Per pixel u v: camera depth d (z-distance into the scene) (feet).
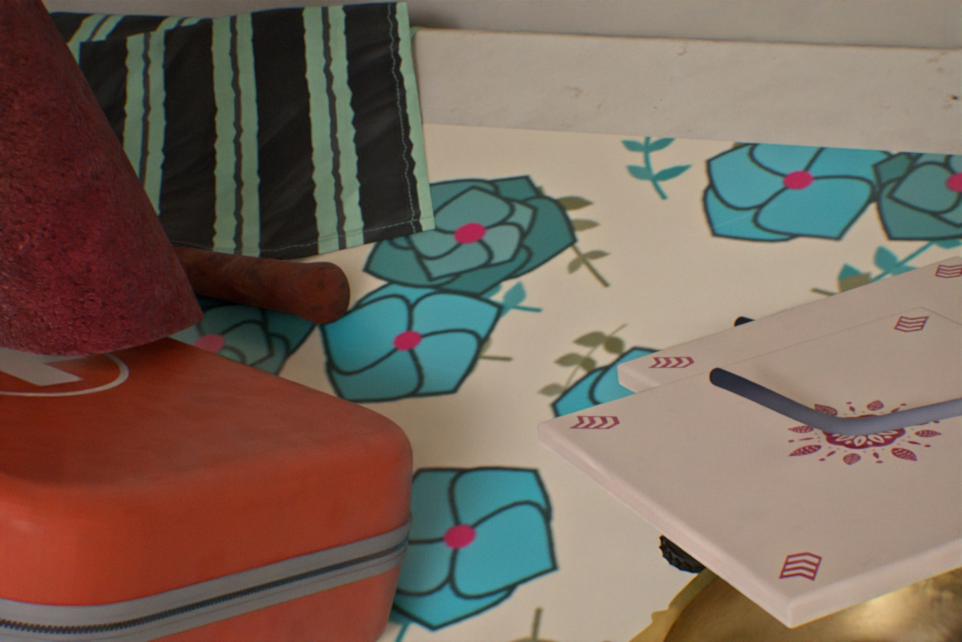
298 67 3.318
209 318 2.921
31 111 2.262
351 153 3.138
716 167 2.940
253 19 3.420
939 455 2.082
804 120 2.986
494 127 3.128
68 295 2.329
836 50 3.096
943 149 2.875
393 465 2.278
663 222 2.874
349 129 3.186
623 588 2.399
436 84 3.244
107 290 2.347
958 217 2.756
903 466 2.069
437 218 2.984
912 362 2.303
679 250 2.823
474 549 2.492
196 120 3.289
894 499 2.006
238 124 3.258
